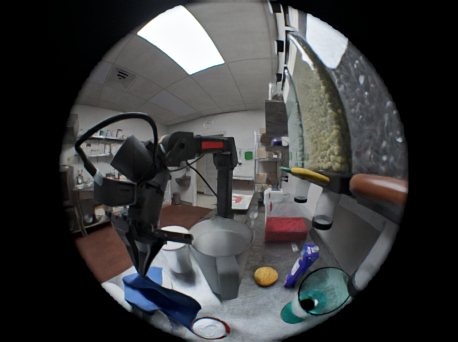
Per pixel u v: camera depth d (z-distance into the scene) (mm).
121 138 1446
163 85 1166
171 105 1902
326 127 109
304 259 146
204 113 2561
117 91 687
